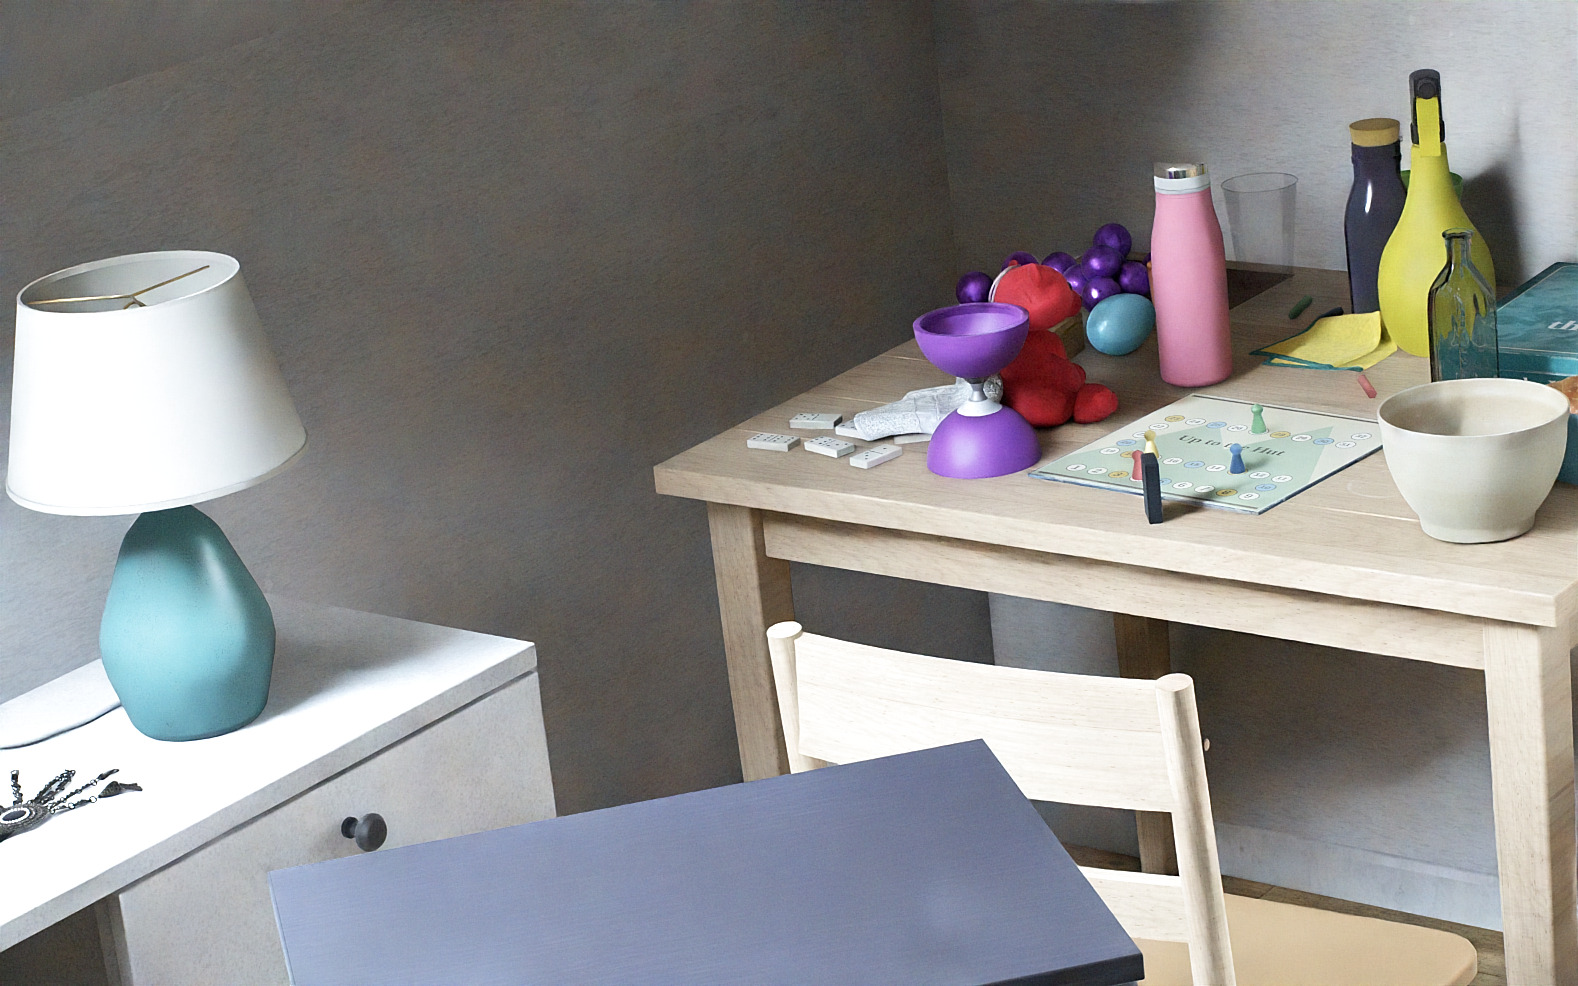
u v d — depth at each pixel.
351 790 3.181
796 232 4.187
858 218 4.272
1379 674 4.247
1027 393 3.660
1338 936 3.245
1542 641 3.191
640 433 4.017
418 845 2.333
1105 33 4.201
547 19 3.828
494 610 3.868
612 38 3.909
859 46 4.237
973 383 3.580
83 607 3.432
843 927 2.157
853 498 3.562
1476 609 3.177
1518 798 3.252
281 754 3.158
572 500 3.943
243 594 3.196
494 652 3.329
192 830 3.042
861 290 4.292
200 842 3.050
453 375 3.780
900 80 4.304
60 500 3.083
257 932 3.113
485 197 3.786
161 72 3.431
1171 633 4.409
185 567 3.167
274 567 3.615
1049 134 4.291
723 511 3.714
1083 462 3.567
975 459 3.561
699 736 4.155
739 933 2.165
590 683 4.000
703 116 4.038
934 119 4.364
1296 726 4.341
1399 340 3.757
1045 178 4.314
